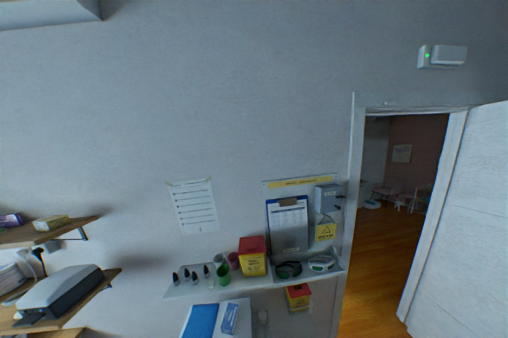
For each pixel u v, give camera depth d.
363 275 1.495
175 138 0.480
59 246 0.528
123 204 0.517
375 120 3.060
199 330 0.487
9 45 0.360
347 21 0.441
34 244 0.343
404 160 2.911
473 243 0.623
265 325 0.646
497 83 0.554
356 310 1.164
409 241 1.915
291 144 0.528
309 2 0.417
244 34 0.423
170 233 0.567
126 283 0.608
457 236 0.679
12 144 0.424
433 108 0.571
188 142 0.488
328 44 0.454
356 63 0.478
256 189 0.558
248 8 0.406
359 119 0.520
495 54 0.520
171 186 0.519
